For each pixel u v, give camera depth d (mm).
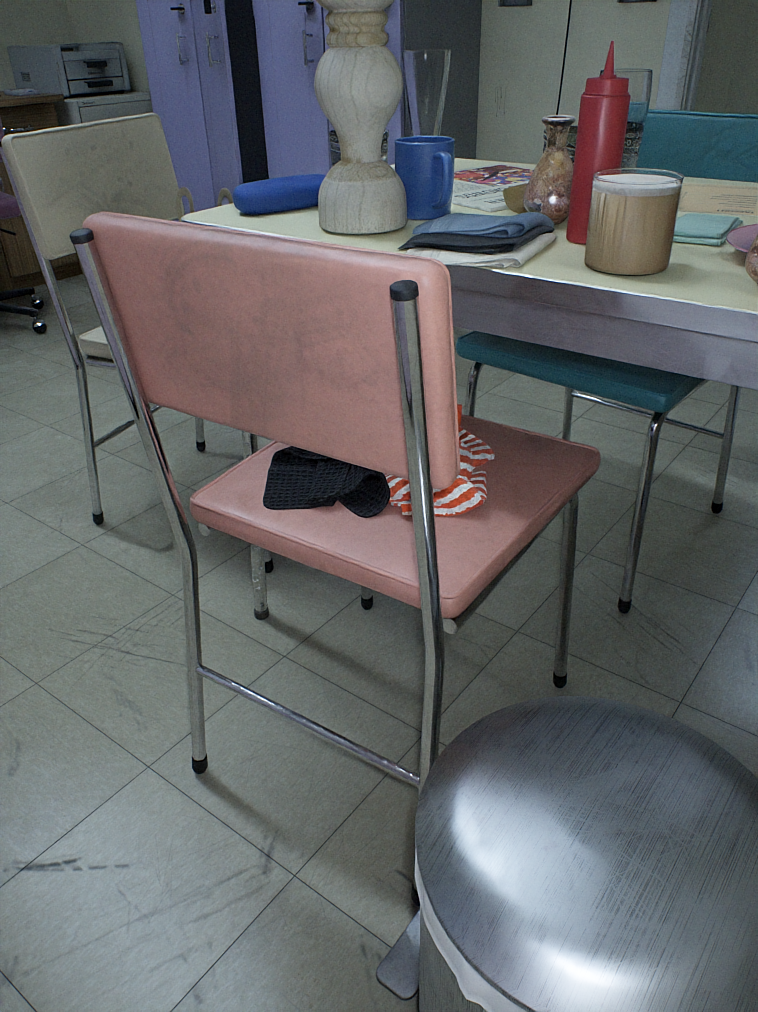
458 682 1351
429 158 1015
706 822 612
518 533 923
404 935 939
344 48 904
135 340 836
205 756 1183
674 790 636
